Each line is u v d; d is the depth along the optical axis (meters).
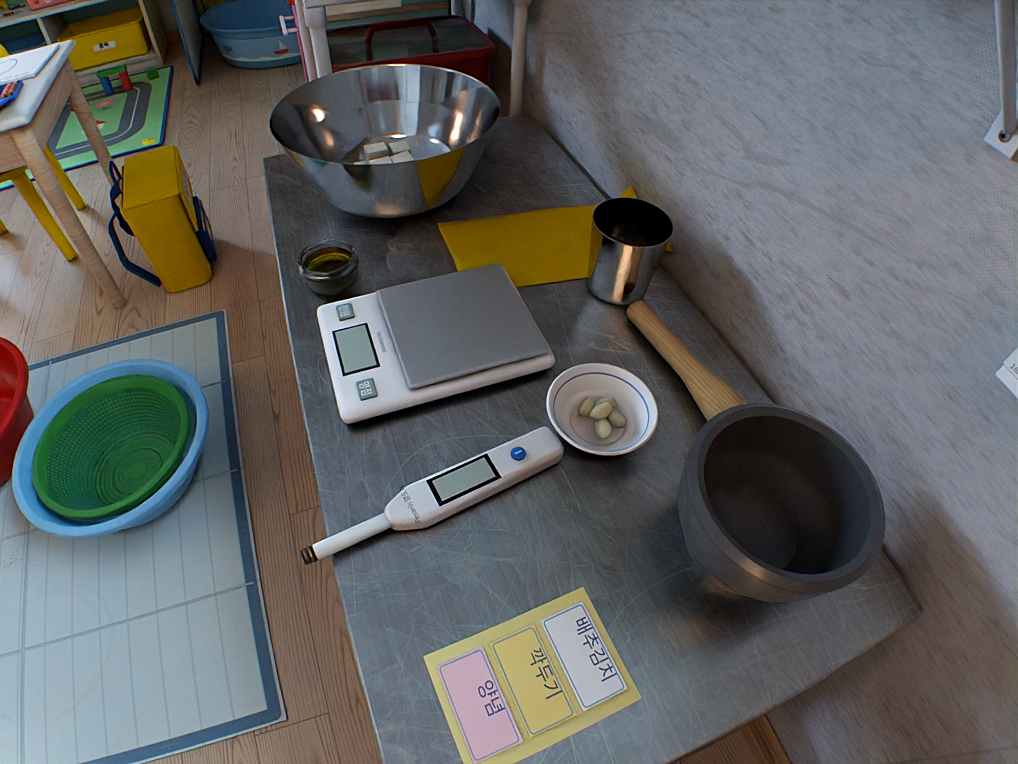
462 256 0.635
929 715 0.423
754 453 0.438
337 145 0.732
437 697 0.359
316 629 0.804
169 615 0.795
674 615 0.400
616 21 0.609
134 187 1.078
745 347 0.569
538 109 0.881
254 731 0.708
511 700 0.359
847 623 0.396
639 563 0.425
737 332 0.575
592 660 0.377
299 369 0.531
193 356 1.121
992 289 0.309
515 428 0.499
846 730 0.538
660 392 0.532
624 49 0.613
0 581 0.796
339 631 0.805
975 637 0.368
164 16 2.210
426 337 0.523
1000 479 0.331
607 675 0.371
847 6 0.341
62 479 0.851
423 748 0.339
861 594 0.411
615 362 0.553
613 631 0.392
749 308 0.547
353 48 0.871
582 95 0.737
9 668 0.713
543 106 0.861
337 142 0.731
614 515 0.450
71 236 1.030
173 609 0.802
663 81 0.567
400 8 1.069
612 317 0.593
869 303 0.407
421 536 0.432
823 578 0.327
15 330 1.154
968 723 0.382
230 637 0.784
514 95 0.872
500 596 0.405
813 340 0.475
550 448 0.464
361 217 0.687
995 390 0.323
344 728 0.721
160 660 0.752
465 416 0.505
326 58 0.719
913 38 0.305
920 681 0.429
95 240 1.366
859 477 0.377
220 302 1.228
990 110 0.276
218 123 1.777
